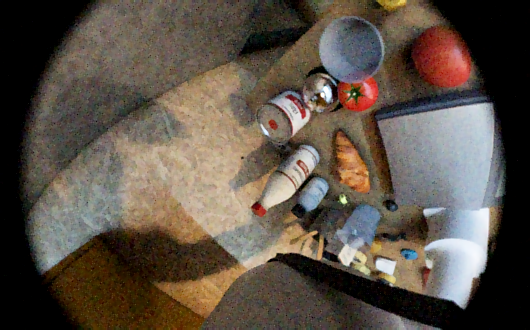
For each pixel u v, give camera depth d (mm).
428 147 147
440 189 159
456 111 98
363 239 410
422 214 242
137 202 292
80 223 221
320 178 411
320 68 222
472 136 93
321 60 214
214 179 381
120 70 167
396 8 78
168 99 331
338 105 245
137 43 149
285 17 550
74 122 161
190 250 341
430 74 94
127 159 285
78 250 160
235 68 421
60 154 173
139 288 236
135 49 156
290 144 417
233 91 415
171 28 168
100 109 196
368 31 139
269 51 488
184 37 205
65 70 88
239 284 53
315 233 449
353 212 411
